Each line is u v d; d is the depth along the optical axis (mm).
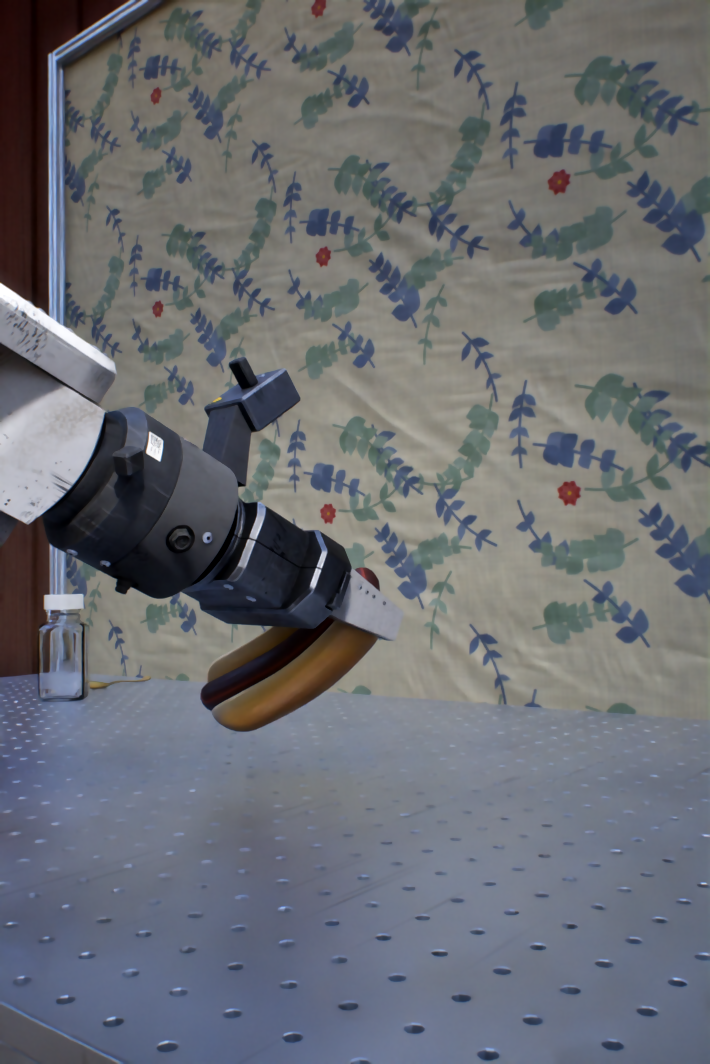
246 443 560
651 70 908
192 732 843
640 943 333
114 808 555
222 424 560
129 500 472
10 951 337
